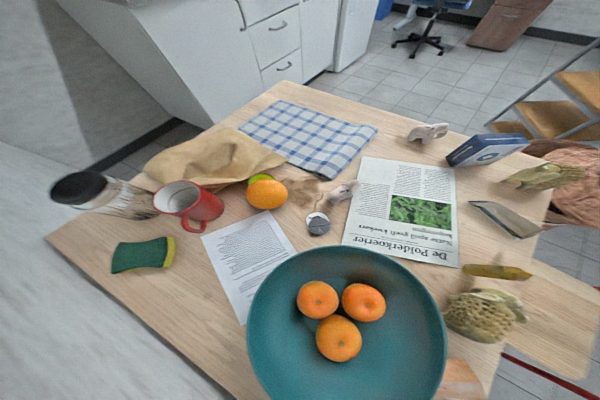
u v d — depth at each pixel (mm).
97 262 345
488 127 1421
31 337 218
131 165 1346
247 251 348
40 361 202
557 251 1018
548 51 1946
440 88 1693
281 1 982
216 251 349
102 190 272
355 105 535
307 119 501
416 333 257
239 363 274
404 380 229
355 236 353
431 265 332
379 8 2239
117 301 336
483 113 1531
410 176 414
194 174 416
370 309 260
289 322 282
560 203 506
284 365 244
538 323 513
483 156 384
